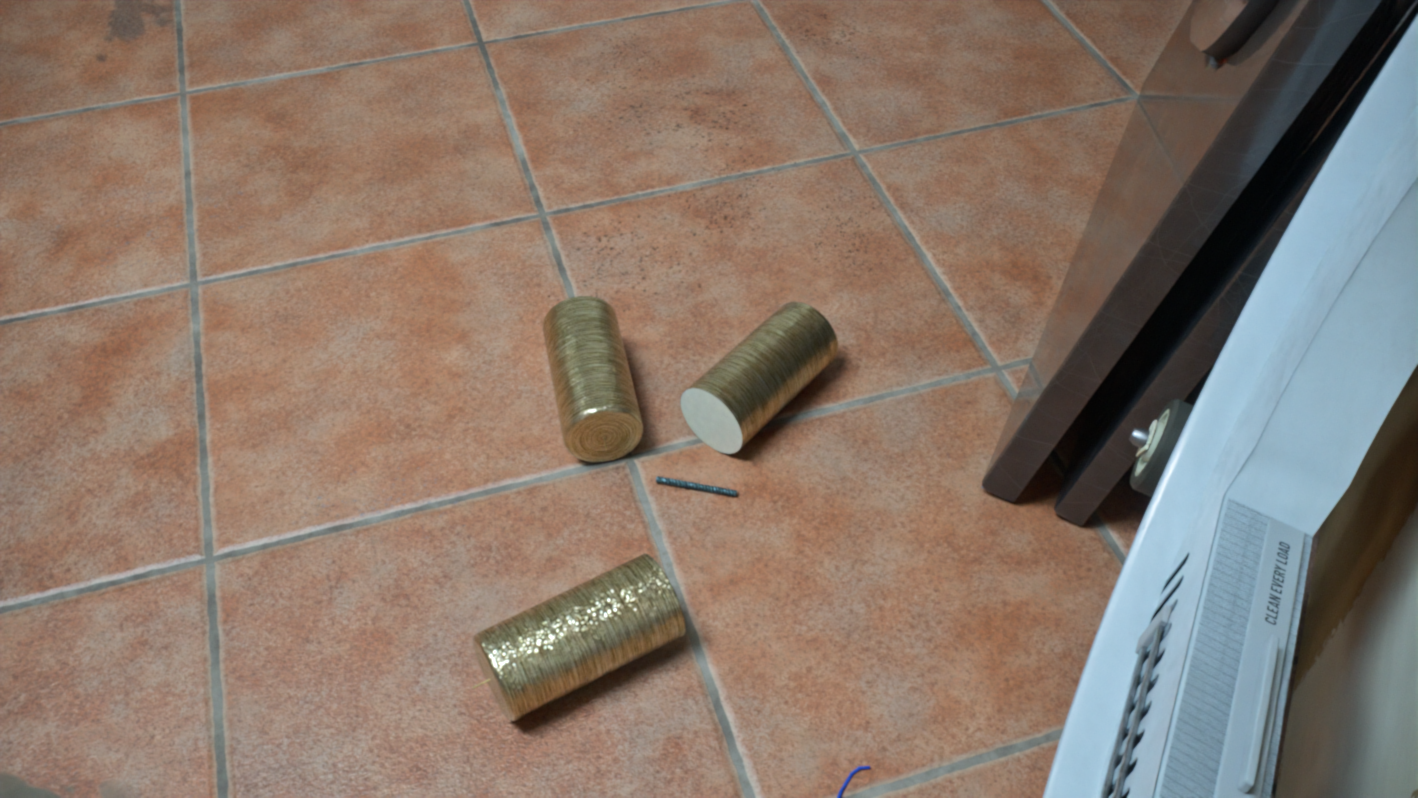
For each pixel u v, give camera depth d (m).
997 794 0.910
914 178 1.402
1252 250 0.826
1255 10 0.845
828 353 1.156
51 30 1.616
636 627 0.940
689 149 1.439
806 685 0.971
